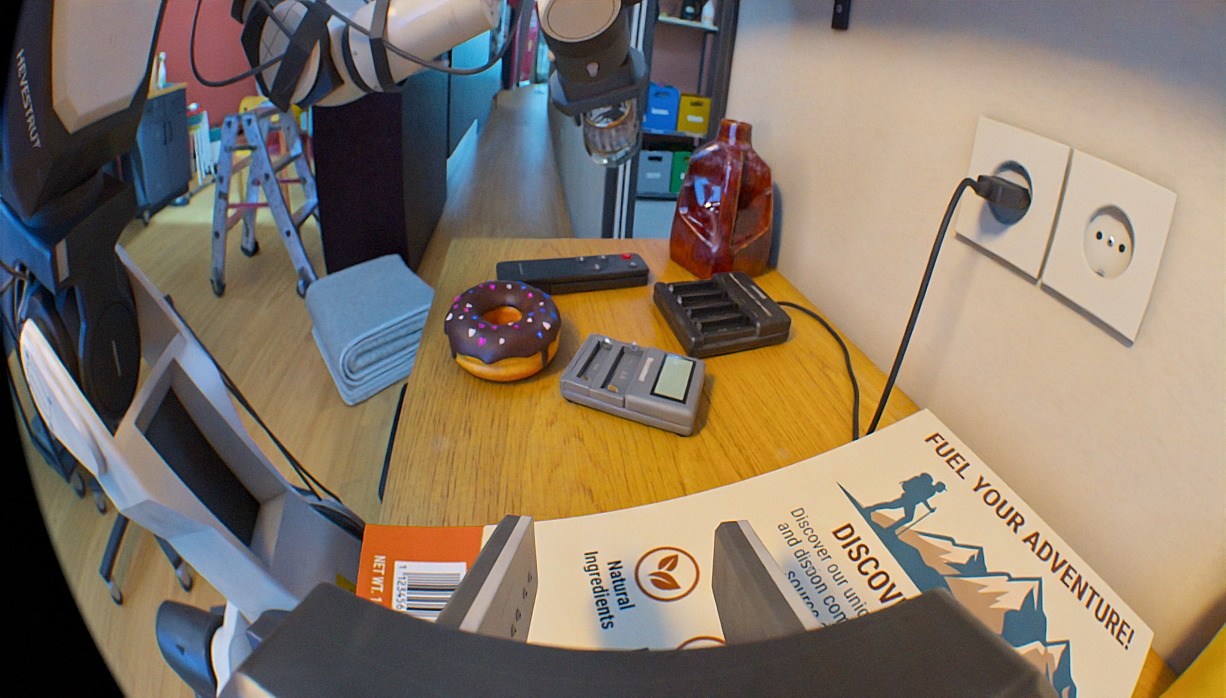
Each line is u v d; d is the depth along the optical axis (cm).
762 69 59.5
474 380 28.8
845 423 30.9
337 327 109.6
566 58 38.7
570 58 38.6
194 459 15.8
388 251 166.8
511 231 259.0
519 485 21.9
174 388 16.0
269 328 122.0
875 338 39.0
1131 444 14.6
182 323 18.3
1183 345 12.2
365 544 10.5
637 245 56.2
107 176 9.9
